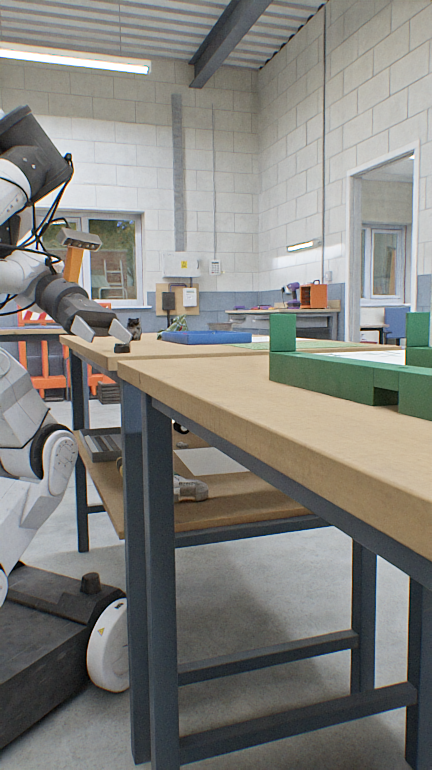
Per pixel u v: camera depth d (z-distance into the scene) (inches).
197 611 68.51
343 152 200.77
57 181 44.94
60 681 50.13
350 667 57.33
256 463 19.39
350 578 76.46
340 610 68.30
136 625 44.02
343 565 80.41
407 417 15.63
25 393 54.18
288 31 227.10
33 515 54.96
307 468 12.62
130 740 47.89
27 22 218.43
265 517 48.29
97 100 244.76
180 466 63.14
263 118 261.81
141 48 240.12
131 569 43.44
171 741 37.21
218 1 207.00
